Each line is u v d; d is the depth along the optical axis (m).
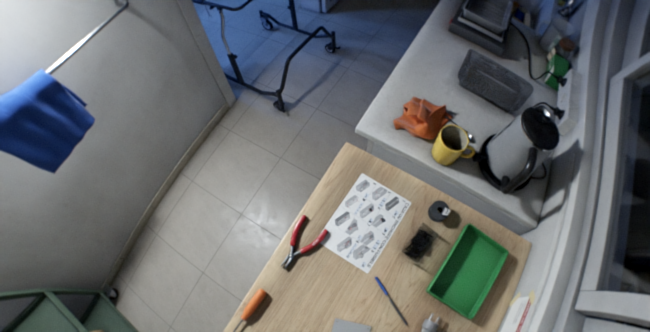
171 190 1.739
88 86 0.916
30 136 0.742
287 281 0.702
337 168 0.803
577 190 0.583
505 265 0.694
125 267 1.561
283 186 1.730
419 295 0.680
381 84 1.975
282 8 2.318
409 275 0.699
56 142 0.822
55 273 1.105
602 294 0.411
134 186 1.448
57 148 0.835
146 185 1.541
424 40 0.974
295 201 1.697
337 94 1.951
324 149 1.808
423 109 0.818
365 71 2.019
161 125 1.446
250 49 2.137
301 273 0.708
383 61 2.052
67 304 1.234
